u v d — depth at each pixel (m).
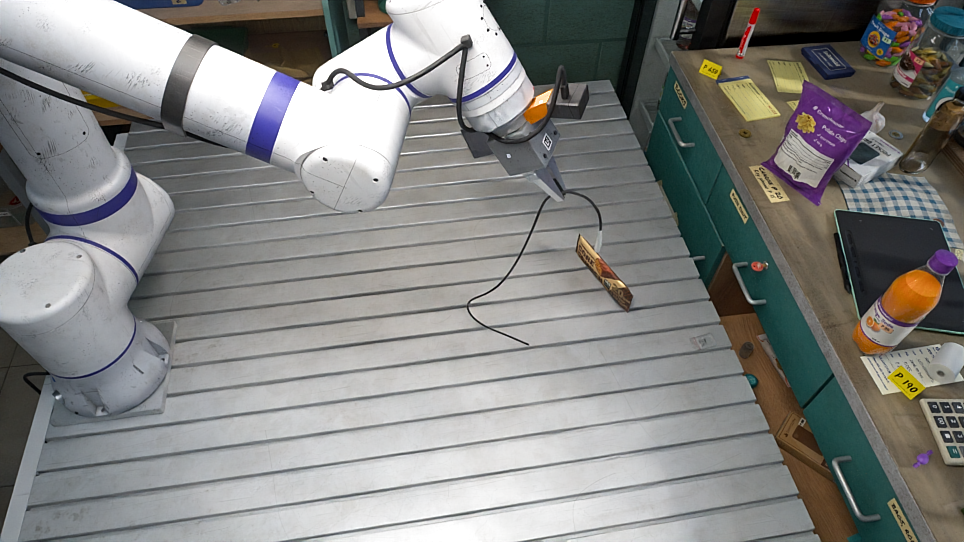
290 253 1.390
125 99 0.648
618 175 1.563
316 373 1.211
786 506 1.073
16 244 1.957
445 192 1.515
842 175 1.302
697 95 1.479
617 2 2.073
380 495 1.072
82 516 1.038
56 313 0.939
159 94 0.641
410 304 1.314
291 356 1.232
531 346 1.259
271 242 1.408
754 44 1.636
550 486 1.087
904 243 1.193
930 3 1.437
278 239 1.420
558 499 1.083
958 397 1.008
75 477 1.077
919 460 0.933
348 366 1.222
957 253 1.195
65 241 1.022
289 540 1.025
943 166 1.347
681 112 1.578
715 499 1.078
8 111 0.854
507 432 1.146
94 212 1.010
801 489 1.390
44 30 0.603
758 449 1.135
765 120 1.428
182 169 1.545
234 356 1.230
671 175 1.678
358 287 1.338
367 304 1.311
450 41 0.723
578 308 1.316
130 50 0.624
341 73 0.737
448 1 0.701
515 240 1.427
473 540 1.030
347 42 1.985
